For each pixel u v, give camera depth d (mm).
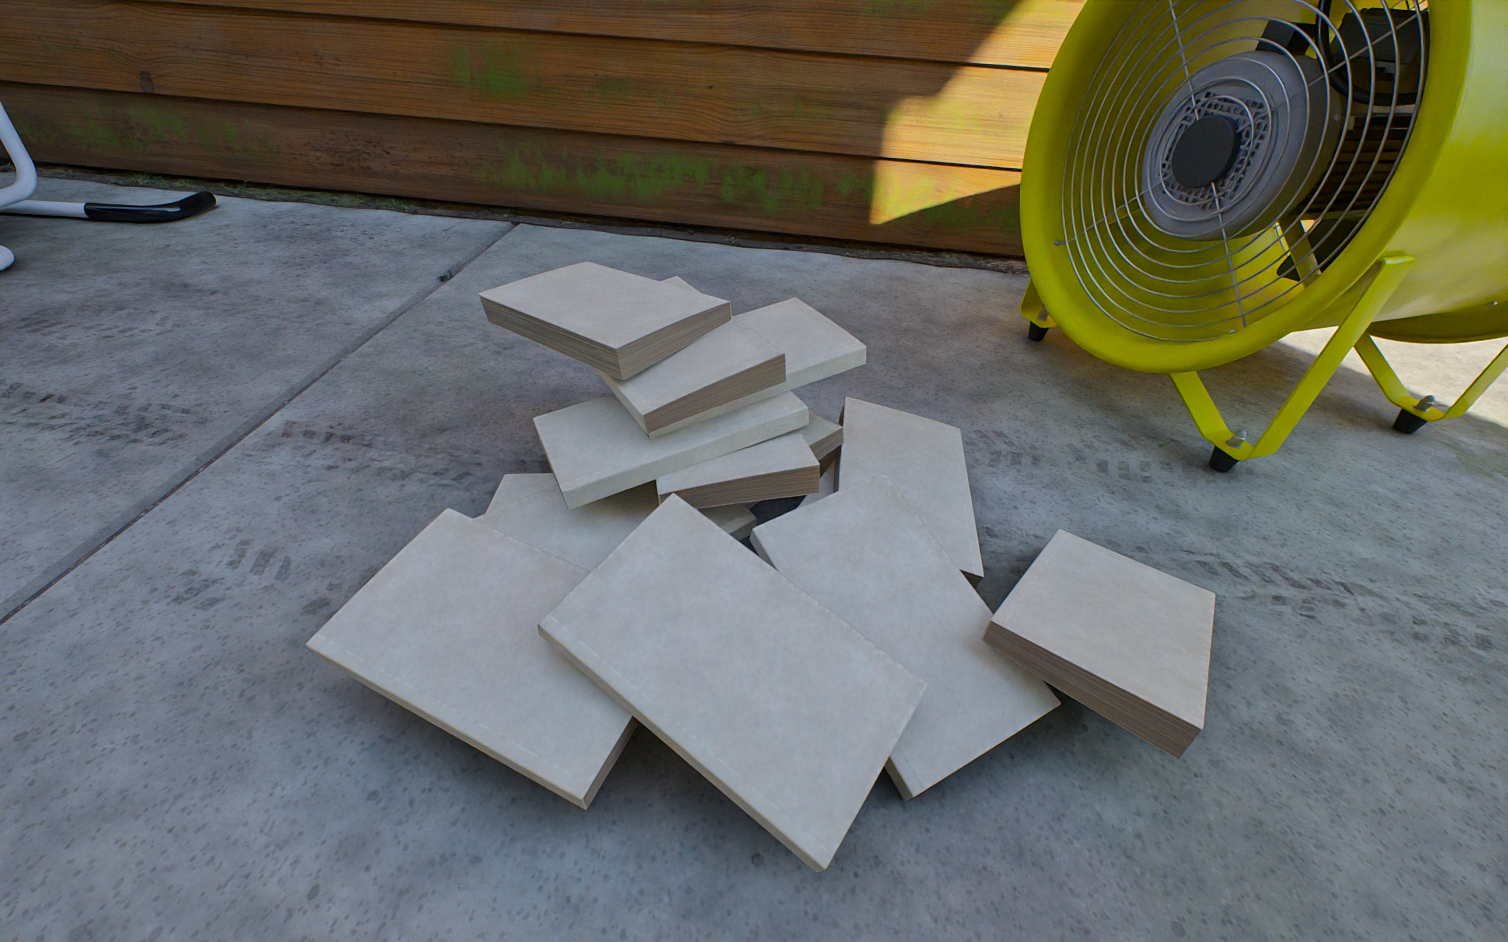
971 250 975
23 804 315
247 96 975
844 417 535
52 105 1028
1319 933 301
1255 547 510
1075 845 326
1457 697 409
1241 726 384
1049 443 609
